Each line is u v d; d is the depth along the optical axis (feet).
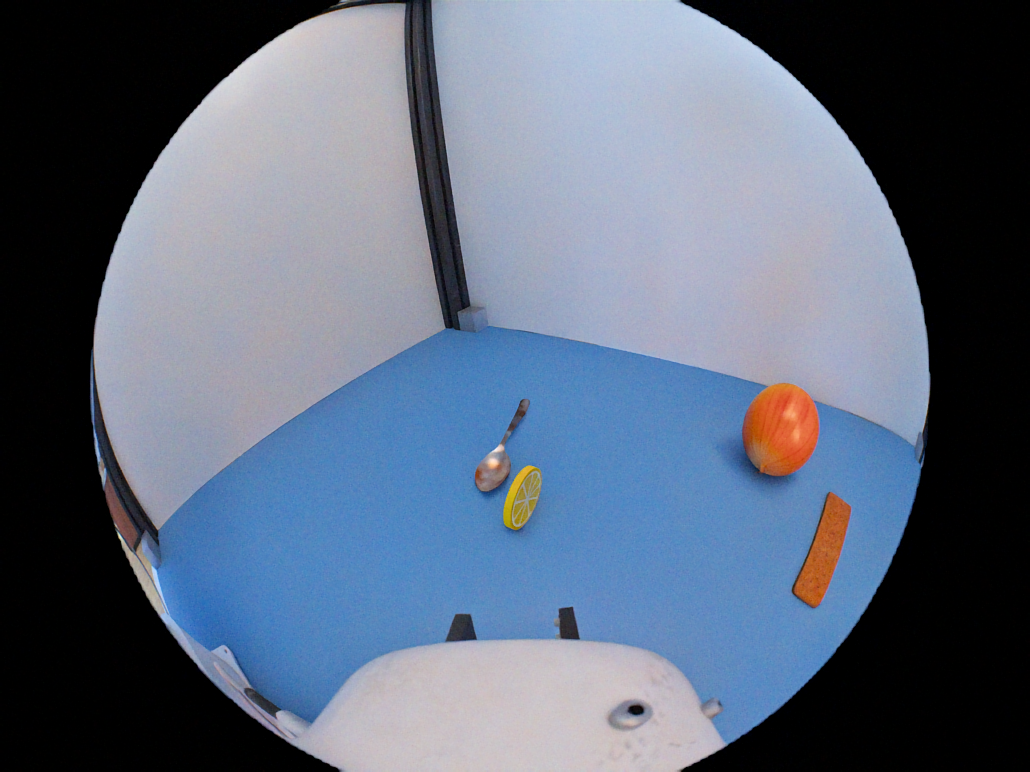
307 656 0.378
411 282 1.628
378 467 0.929
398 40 0.812
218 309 0.825
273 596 0.502
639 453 0.856
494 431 1.029
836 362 0.734
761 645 0.285
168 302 0.591
